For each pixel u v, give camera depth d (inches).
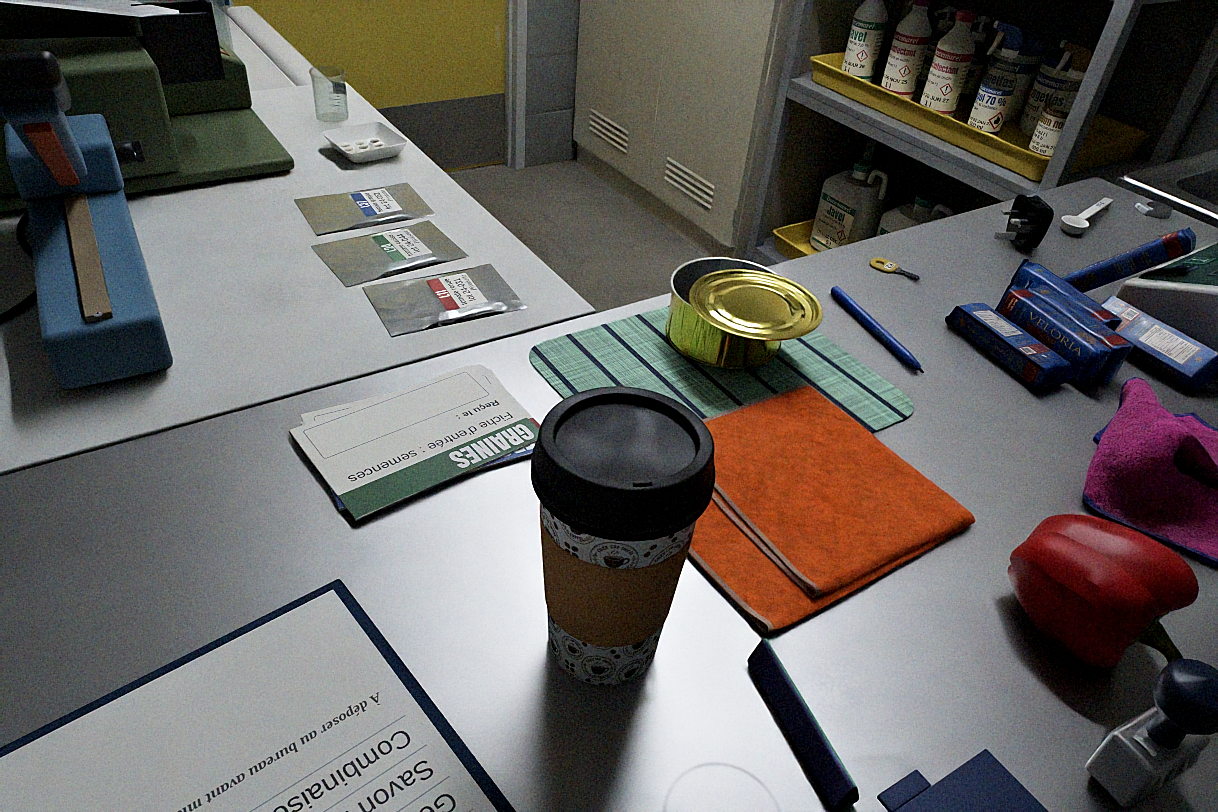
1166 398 28.83
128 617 18.99
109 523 21.08
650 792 16.74
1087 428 27.17
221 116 41.98
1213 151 48.39
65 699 17.35
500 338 30.25
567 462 14.91
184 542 20.79
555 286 33.15
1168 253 30.88
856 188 95.07
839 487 23.59
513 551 21.35
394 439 23.92
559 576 16.60
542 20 115.81
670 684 18.68
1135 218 40.53
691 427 16.21
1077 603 18.96
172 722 16.90
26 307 29.26
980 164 74.95
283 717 17.16
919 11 81.90
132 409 25.67
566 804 16.43
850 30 94.59
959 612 20.87
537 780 16.76
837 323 31.04
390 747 16.83
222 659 18.09
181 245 33.48
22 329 28.40
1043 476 25.15
